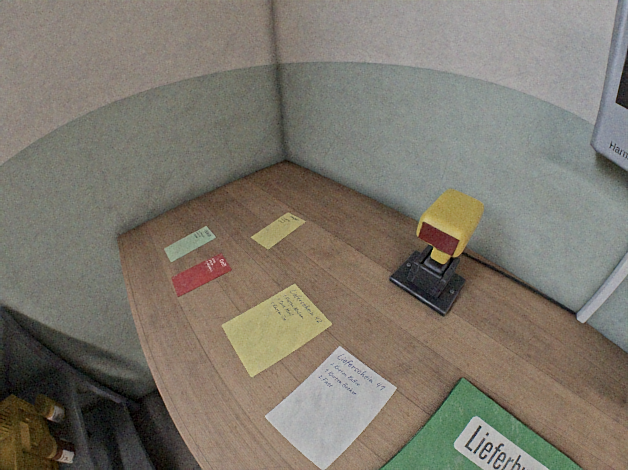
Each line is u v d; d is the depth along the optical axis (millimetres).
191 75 524
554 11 126
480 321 323
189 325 359
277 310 382
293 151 817
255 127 732
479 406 208
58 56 264
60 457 209
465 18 255
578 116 185
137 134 502
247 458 201
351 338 335
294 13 511
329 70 537
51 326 465
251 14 528
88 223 494
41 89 271
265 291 415
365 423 233
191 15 433
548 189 279
